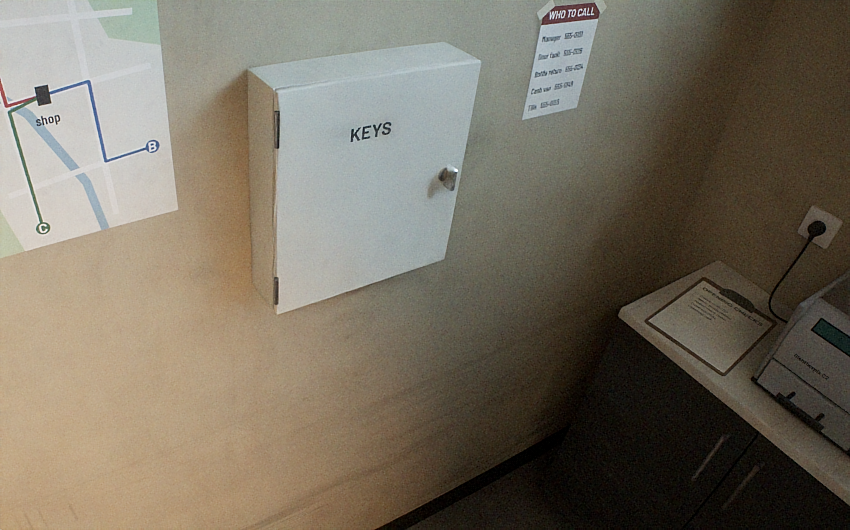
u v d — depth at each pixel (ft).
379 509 5.910
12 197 2.440
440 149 3.142
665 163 5.009
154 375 3.420
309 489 5.001
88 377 3.184
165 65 2.478
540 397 6.352
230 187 2.986
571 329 5.812
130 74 2.417
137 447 3.678
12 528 3.516
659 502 5.171
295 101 2.554
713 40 4.382
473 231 4.156
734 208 5.366
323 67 2.724
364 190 3.037
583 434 5.812
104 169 2.591
